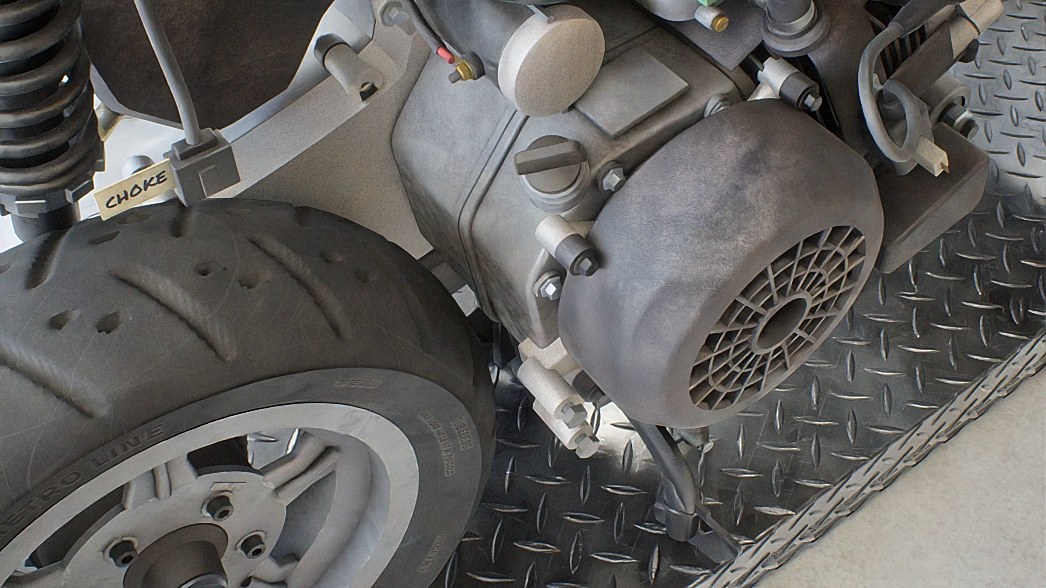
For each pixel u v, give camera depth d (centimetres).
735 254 53.6
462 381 61.9
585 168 55.6
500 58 54.8
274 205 57.1
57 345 46.8
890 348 99.3
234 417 53.7
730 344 58.2
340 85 65.3
